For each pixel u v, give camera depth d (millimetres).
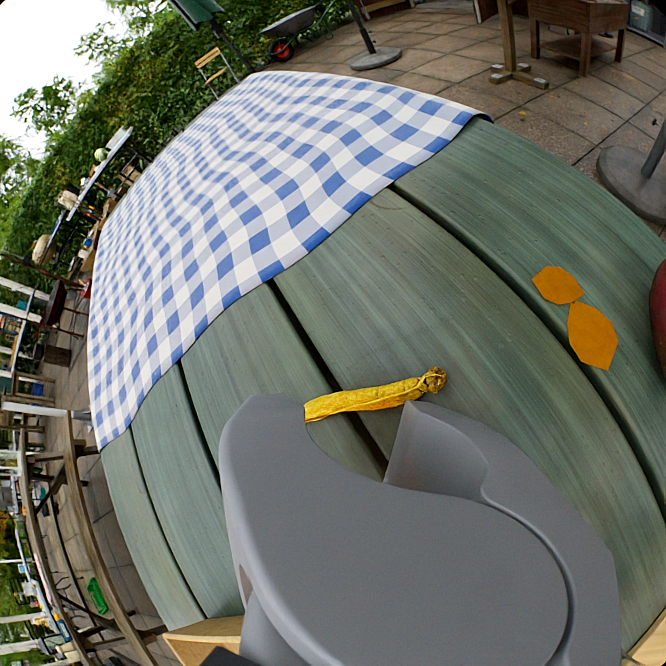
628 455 91
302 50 2441
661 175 455
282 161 291
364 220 214
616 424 101
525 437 127
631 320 107
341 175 240
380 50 1462
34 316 3051
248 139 358
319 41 2371
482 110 999
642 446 87
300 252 233
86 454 1396
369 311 192
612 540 77
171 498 234
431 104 210
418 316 176
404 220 198
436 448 88
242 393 223
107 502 1566
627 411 98
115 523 1466
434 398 158
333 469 55
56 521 1256
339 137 261
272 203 272
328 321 204
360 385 181
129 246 459
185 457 237
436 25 1463
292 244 240
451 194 185
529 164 160
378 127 240
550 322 141
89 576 1641
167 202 425
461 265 170
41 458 1118
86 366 2250
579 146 727
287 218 254
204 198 352
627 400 100
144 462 267
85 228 3324
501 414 138
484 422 141
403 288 185
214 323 261
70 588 2014
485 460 60
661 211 474
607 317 117
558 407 122
